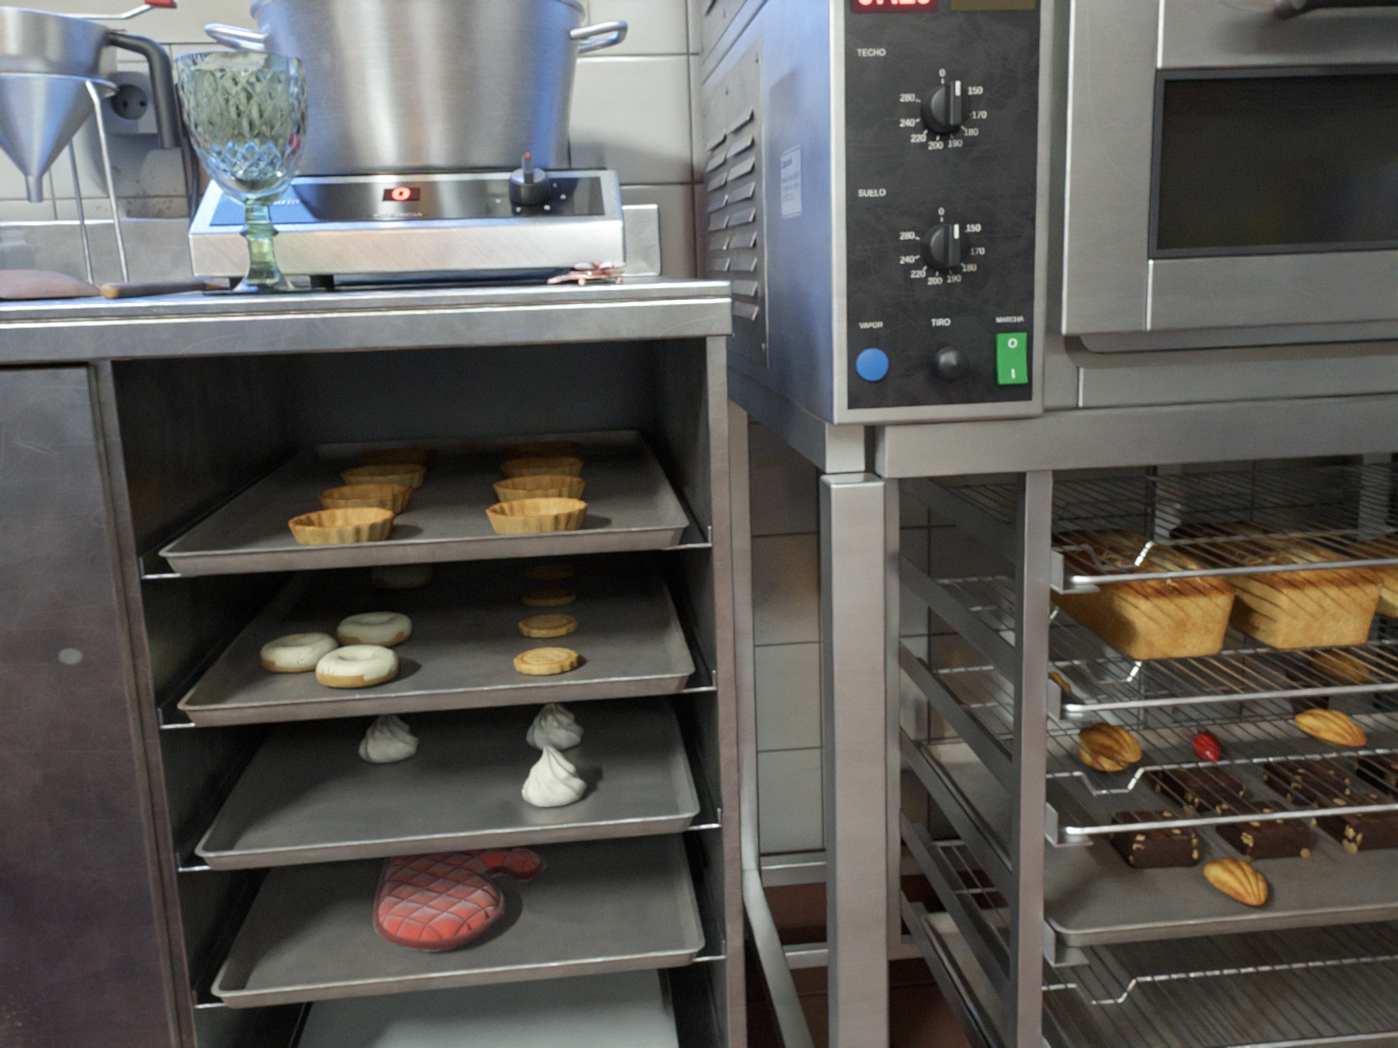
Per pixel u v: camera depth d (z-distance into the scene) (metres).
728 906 1.063
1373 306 0.886
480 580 1.403
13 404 0.902
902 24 0.812
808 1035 1.305
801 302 0.948
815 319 0.899
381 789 1.145
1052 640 1.731
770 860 1.686
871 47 0.813
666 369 1.362
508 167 1.146
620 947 1.093
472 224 1.006
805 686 1.705
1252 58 0.842
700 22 1.468
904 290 0.846
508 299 0.906
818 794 1.739
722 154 1.330
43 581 0.929
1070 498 1.693
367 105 1.096
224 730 1.159
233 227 0.992
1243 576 1.109
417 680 1.067
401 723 1.219
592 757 1.201
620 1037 1.252
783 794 1.733
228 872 1.148
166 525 1.027
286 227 0.994
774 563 1.667
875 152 0.826
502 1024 1.281
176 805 1.015
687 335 0.925
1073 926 1.036
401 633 1.162
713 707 1.063
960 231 0.812
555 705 1.225
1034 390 0.871
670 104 1.537
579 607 1.278
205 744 1.099
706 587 1.065
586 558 1.492
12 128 1.268
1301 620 1.063
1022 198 0.843
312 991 1.024
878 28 0.811
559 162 1.212
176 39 1.459
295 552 0.952
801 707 1.710
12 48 1.216
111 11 1.443
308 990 1.023
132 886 0.982
